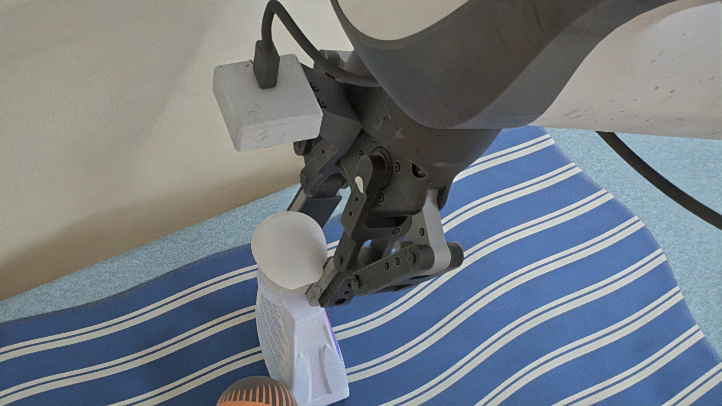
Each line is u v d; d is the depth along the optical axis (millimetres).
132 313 661
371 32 245
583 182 717
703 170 724
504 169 723
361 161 455
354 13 248
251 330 656
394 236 485
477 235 694
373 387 636
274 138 401
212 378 638
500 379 640
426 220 441
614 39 220
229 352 648
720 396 634
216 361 645
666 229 698
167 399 631
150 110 685
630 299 669
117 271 679
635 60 234
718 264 684
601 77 237
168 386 636
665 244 692
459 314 663
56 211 728
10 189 685
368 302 667
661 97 254
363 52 253
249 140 396
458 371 642
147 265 681
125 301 666
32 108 631
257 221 700
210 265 680
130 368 642
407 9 231
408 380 639
